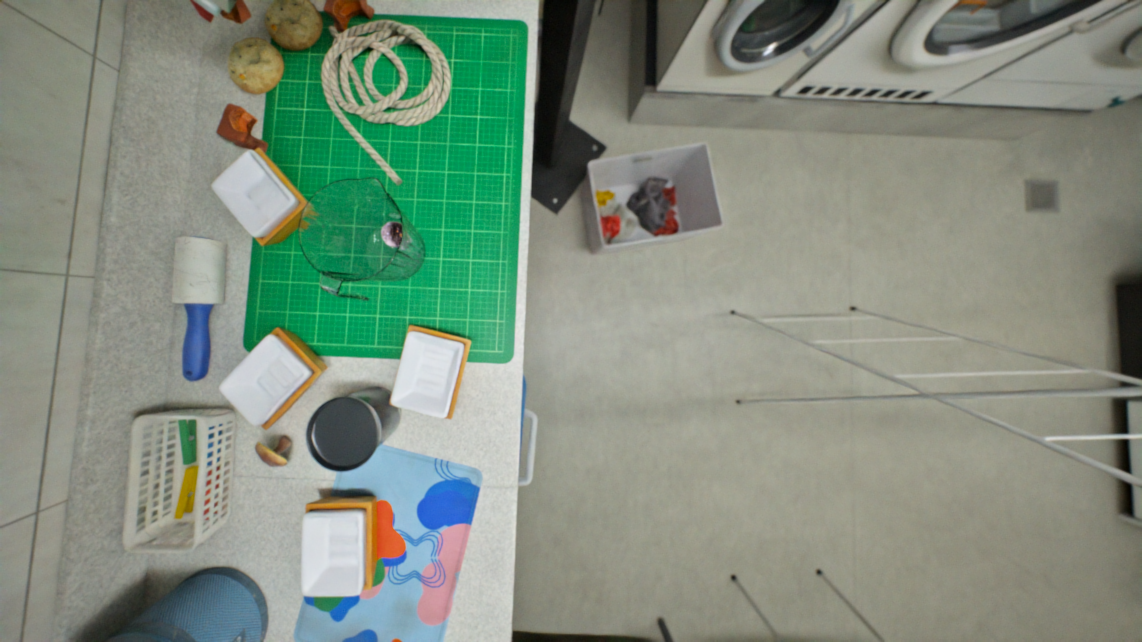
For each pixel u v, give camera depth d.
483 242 0.457
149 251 0.419
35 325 0.334
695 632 1.282
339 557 0.408
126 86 0.389
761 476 1.318
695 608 1.288
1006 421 1.333
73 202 0.358
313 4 0.464
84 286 0.369
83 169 0.365
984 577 1.297
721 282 1.363
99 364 0.374
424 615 0.429
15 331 0.321
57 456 0.354
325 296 0.452
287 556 0.435
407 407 0.399
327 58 0.447
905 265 1.369
